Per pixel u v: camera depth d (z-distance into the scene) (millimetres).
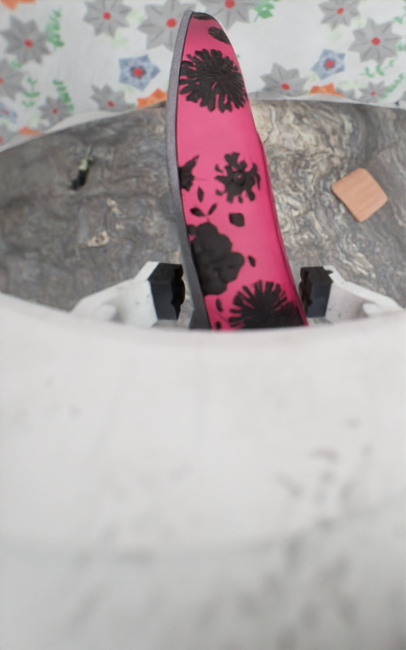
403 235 464
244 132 83
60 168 281
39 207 237
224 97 78
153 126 388
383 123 590
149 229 319
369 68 488
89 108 338
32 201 231
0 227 173
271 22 339
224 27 308
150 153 366
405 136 598
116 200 313
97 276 256
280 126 480
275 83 490
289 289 83
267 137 458
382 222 460
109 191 313
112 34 214
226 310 66
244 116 85
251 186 82
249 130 86
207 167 74
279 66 444
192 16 78
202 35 76
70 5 123
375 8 341
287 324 76
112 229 294
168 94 66
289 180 434
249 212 79
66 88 255
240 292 69
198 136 73
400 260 438
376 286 402
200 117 73
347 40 414
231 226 74
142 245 305
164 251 315
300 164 456
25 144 247
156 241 316
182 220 69
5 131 197
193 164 73
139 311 54
